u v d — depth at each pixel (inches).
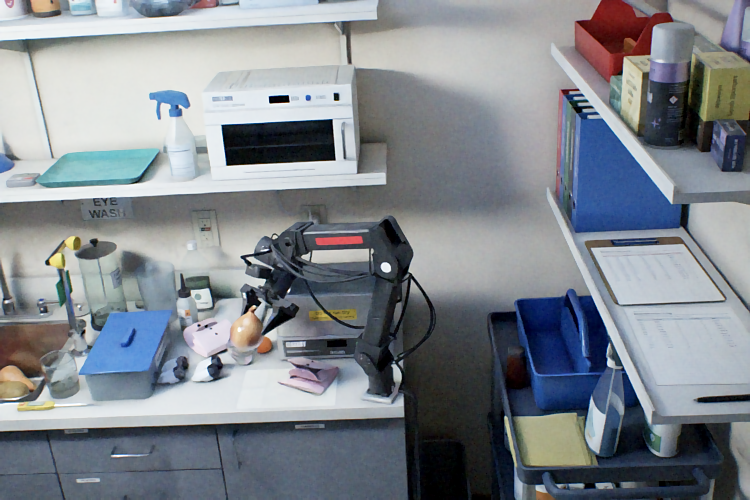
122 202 96.83
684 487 69.16
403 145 93.26
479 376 105.58
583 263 76.05
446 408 107.70
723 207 73.49
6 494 85.76
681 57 54.04
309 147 89.46
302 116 80.19
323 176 82.45
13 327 97.72
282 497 85.08
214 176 82.90
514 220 96.68
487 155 93.52
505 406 81.19
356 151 82.80
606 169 80.42
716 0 73.00
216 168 82.55
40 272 100.92
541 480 72.65
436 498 110.99
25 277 100.90
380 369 79.19
